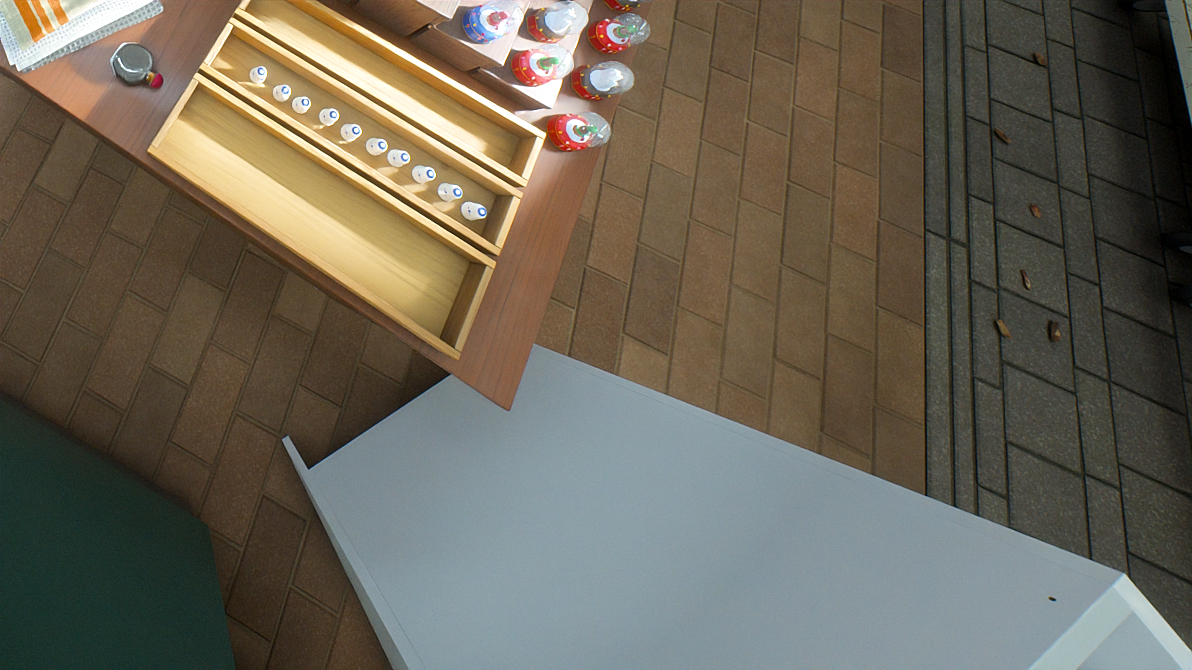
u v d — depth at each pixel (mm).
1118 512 1118
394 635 634
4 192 1301
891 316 1236
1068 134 1383
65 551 763
